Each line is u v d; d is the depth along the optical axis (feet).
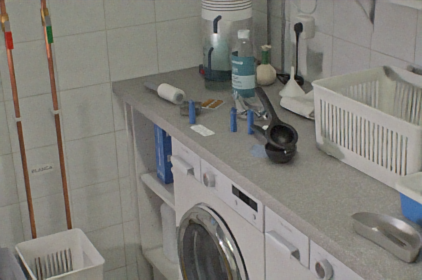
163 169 9.482
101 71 9.250
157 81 9.318
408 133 5.980
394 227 5.604
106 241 10.082
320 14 8.592
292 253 6.478
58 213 9.604
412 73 7.137
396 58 7.588
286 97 8.173
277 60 9.633
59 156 9.199
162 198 9.269
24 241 9.508
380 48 7.774
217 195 7.617
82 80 9.170
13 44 8.626
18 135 8.862
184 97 8.509
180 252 8.508
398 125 6.060
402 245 5.426
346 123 6.666
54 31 8.805
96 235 9.977
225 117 8.056
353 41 8.151
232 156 7.075
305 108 7.885
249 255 7.271
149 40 9.423
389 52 7.661
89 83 9.226
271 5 9.491
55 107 8.951
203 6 8.989
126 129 9.627
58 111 8.972
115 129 9.601
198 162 7.874
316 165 6.823
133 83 9.274
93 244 10.001
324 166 6.798
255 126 7.353
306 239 6.219
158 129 9.362
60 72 9.003
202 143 7.397
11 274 9.189
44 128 9.138
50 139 9.222
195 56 9.811
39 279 9.449
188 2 9.509
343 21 8.236
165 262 9.981
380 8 7.646
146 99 8.692
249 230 7.159
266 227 6.809
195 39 9.729
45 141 9.199
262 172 6.720
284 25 9.153
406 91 7.248
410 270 5.159
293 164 6.860
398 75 7.307
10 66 8.535
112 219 10.015
